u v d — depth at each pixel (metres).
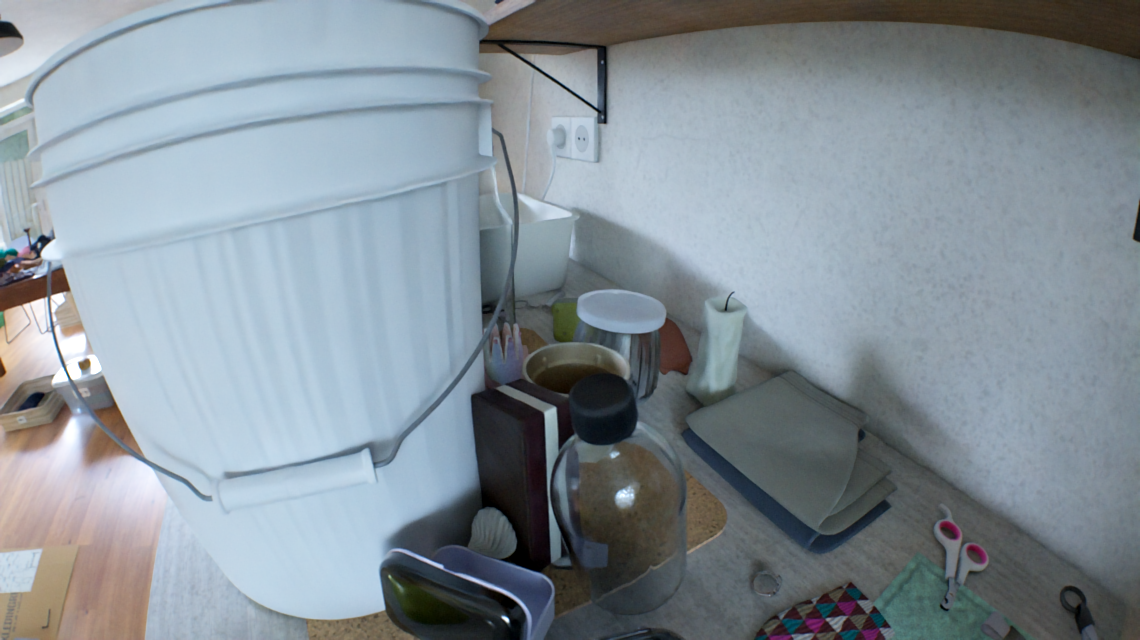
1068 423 0.219
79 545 0.879
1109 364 0.182
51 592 0.664
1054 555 0.209
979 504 0.298
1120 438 0.166
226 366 0.165
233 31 0.121
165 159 0.127
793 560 0.297
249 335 0.166
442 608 0.204
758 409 0.439
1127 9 0.072
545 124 0.979
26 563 0.697
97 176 0.119
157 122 0.120
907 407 0.383
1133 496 0.144
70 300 2.206
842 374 0.457
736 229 0.570
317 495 0.208
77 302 0.153
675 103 0.616
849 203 0.414
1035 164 0.227
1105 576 0.150
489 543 0.272
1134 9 0.066
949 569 0.238
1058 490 0.221
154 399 0.164
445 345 0.250
